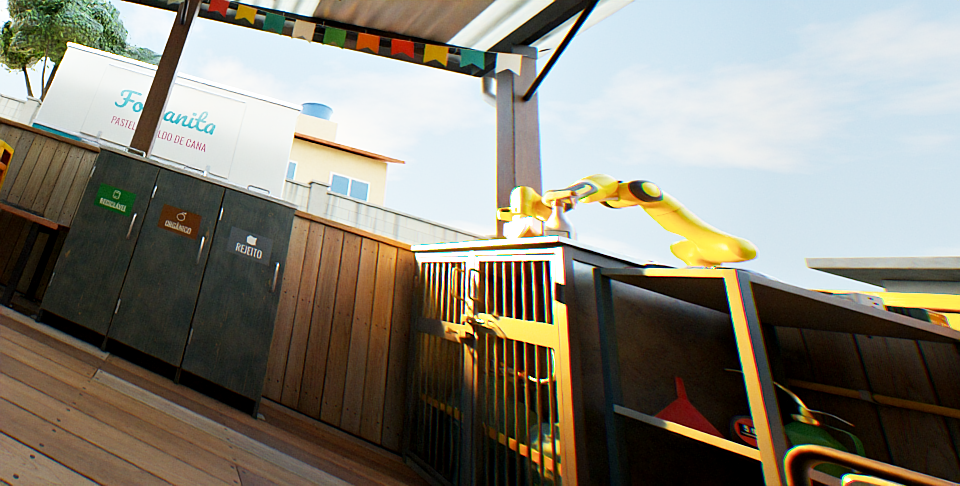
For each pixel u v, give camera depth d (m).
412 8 2.834
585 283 1.248
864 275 3.638
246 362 1.627
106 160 2.053
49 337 1.642
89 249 1.881
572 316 1.207
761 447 0.806
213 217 1.876
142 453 0.977
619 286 1.235
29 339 1.522
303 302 2.098
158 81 2.725
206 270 1.786
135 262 1.834
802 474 0.716
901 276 3.458
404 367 1.935
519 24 2.652
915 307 0.872
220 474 1.017
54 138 2.633
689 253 1.709
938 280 3.332
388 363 1.949
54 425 0.955
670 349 1.160
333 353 1.991
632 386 1.136
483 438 1.503
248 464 1.136
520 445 1.279
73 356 1.514
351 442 1.738
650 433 1.092
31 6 10.247
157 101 2.664
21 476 0.732
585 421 1.117
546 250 1.337
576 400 1.127
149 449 1.010
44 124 4.863
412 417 1.763
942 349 0.888
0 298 1.988
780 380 1.060
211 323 1.699
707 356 1.144
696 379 1.127
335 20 3.170
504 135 2.384
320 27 3.281
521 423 1.473
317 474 1.246
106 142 4.721
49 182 2.529
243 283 1.747
